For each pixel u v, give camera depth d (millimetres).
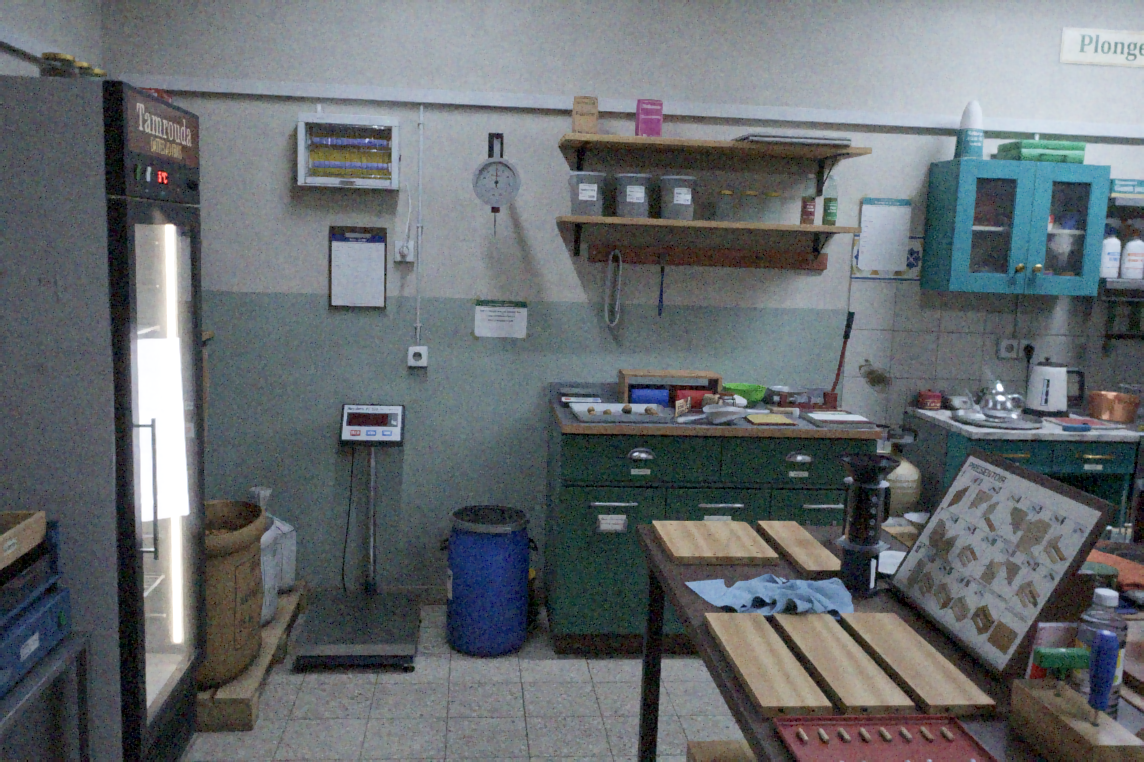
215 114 3812
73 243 2176
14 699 1891
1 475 2233
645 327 4086
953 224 3878
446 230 3955
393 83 3856
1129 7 4079
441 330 4010
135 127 2218
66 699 2320
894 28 4002
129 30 3741
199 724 3042
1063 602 1601
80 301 2195
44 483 2244
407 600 3902
